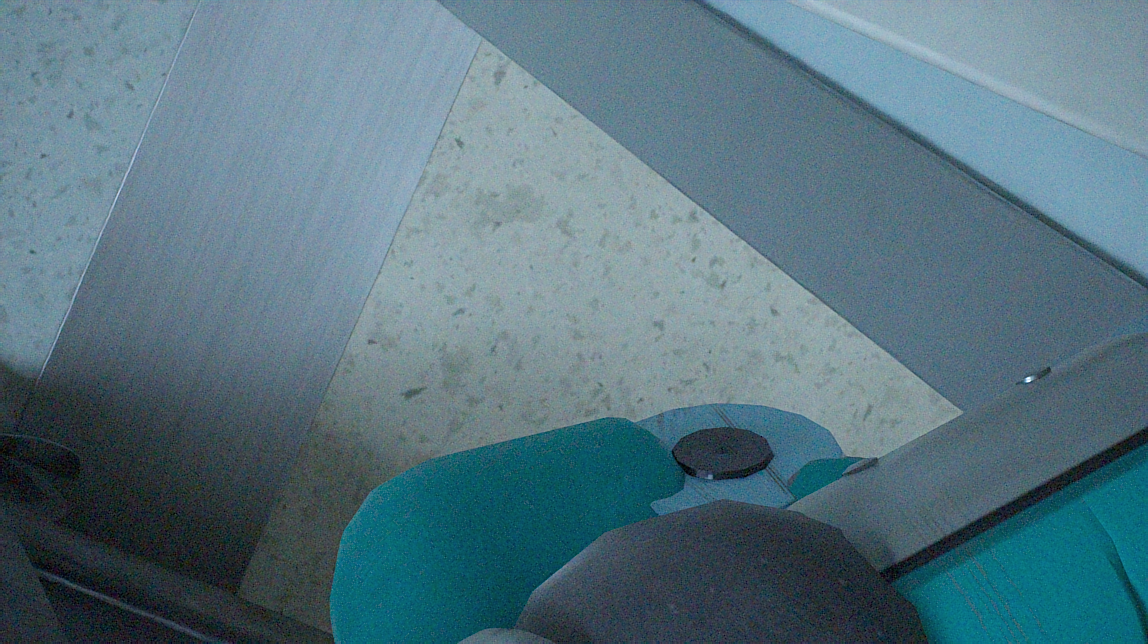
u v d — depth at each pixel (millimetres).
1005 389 884
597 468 218
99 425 1690
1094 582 166
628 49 1158
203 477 1721
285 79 1665
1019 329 887
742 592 159
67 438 1686
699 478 219
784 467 220
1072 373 176
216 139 1662
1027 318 886
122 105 1640
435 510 214
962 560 165
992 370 893
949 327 918
